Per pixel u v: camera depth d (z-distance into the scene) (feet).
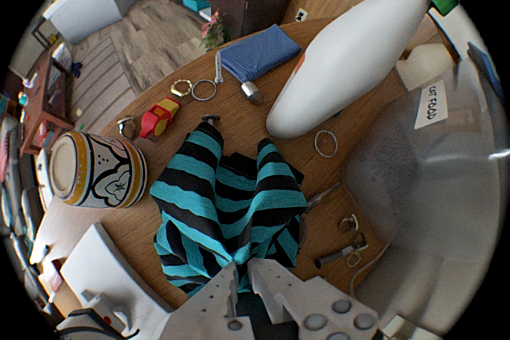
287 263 0.423
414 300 0.232
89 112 2.784
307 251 0.546
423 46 0.492
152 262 0.458
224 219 0.423
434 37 0.690
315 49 0.216
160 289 0.441
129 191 0.403
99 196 0.283
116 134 0.502
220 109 0.575
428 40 0.828
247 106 0.591
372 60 0.169
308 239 0.553
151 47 3.289
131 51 3.190
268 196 0.362
